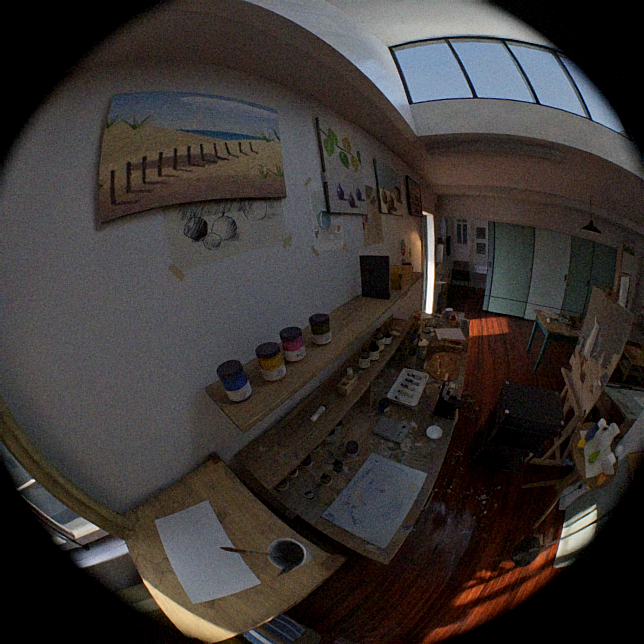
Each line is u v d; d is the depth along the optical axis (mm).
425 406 1034
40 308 137
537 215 2226
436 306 4259
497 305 3582
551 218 2007
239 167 488
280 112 542
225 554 215
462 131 804
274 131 535
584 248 1621
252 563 206
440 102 760
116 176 230
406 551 633
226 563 187
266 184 580
